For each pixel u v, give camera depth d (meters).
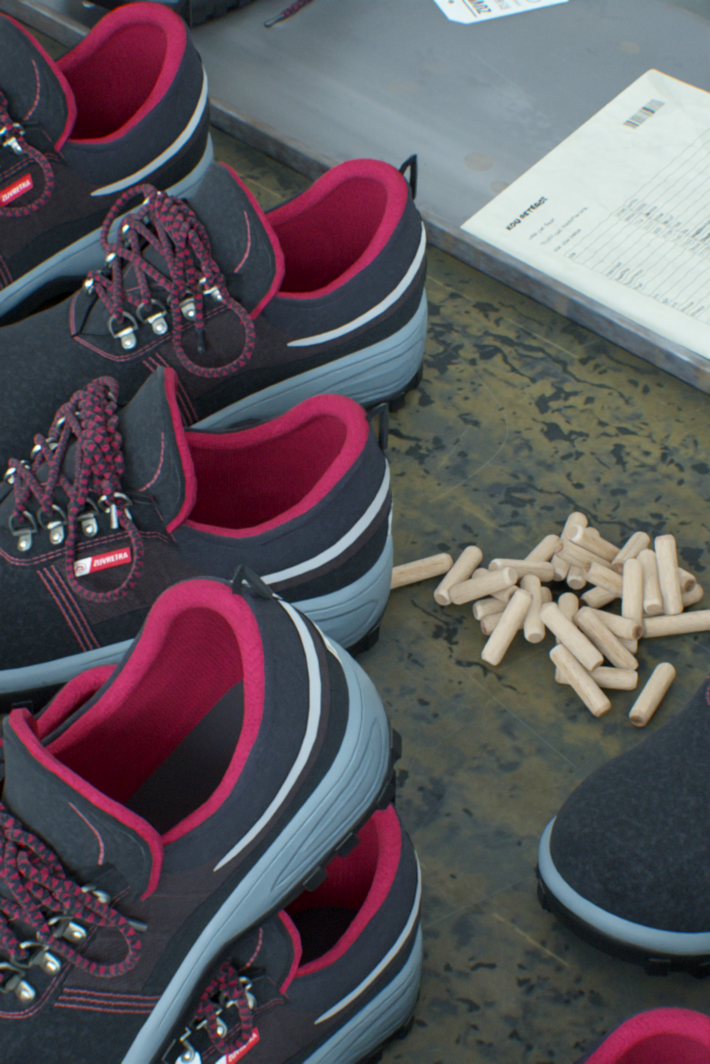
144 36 1.738
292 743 1.163
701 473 1.652
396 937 1.315
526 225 1.803
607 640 1.533
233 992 1.237
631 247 1.791
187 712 1.242
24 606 1.466
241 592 1.154
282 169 1.834
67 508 1.462
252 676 1.143
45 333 1.594
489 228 1.799
